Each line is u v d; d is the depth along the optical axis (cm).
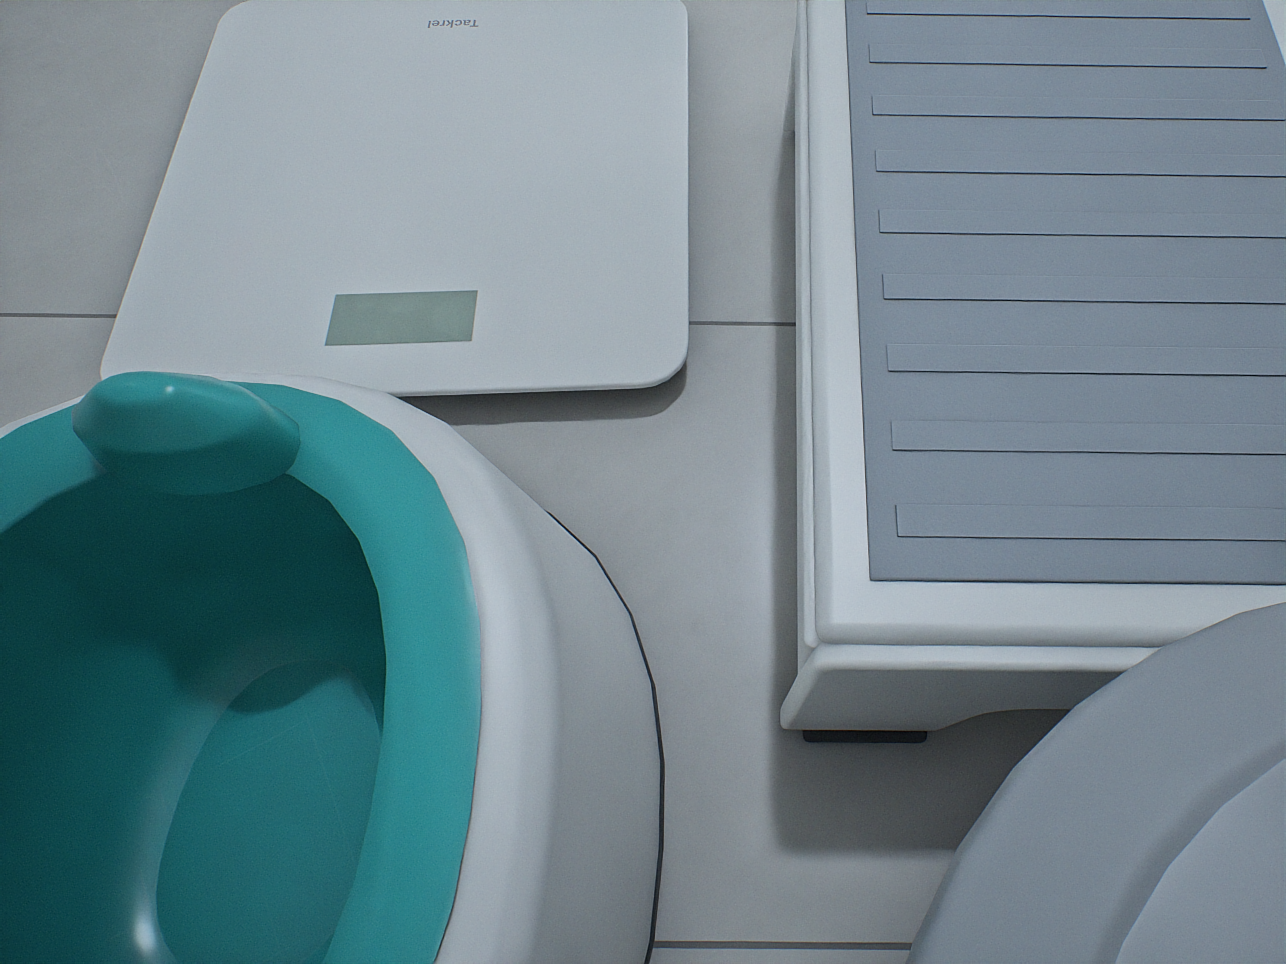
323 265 52.1
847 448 34.9
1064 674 32.2
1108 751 17.0
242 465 31.3
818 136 42.4
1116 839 16.0
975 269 38.7
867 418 35.3
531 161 55.9
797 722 40.4
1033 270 38.7
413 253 52.5
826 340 37.2
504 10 62.1
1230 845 15.4
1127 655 32.0
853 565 32.8
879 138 42.1
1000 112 42.8
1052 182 40.9
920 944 15.9
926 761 42.4
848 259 39.1
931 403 35.6
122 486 33.4
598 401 51.0
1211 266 38.9
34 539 32.6
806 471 35.6
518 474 48.9
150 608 38.2
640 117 57.7
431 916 25.9
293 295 51.1
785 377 51.9
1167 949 14.7
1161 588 32.5
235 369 48.8
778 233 56.6
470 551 31.3
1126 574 32.5
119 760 38.0
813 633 32.6
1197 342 37.1
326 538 38.0
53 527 32.9
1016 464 34.5
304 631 41.2
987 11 46.0
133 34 64.2
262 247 52.6
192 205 54.0
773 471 49.1
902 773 42.2
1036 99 43.2
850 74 44.0
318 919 36.2
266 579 40.2
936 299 37.9
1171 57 44.6
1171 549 33.0
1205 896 15.1
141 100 61.3
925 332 37.2
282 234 53.1
